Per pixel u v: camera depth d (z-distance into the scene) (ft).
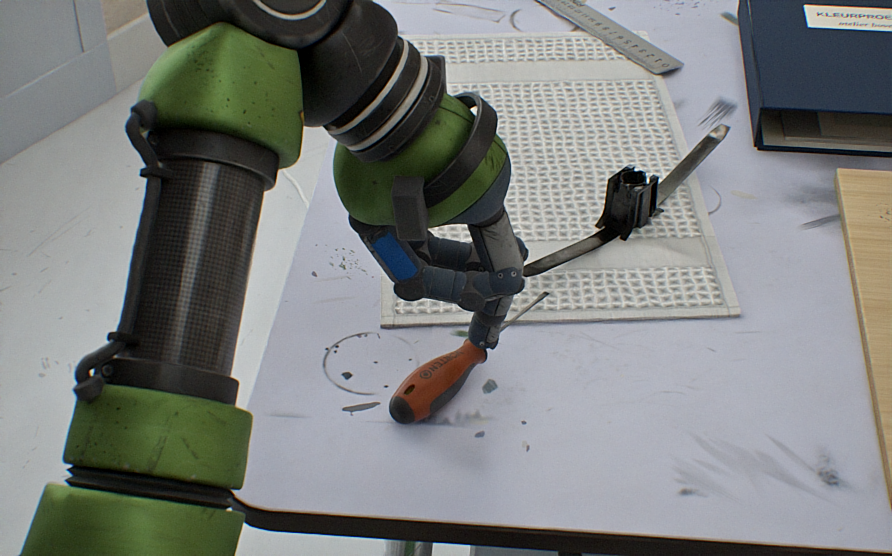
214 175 1.930
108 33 8.289
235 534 1.873
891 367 2.698
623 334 2.841
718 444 2.583
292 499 2.472
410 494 2.481
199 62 1.917
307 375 2.740
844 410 2.657
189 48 1.936
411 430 2.614
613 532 2.410
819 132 3.437
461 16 3.994
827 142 3.417
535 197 3.227
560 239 3.093
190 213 1.916
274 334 2.842
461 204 2.234
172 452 1.813
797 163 3.362
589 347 2.808
